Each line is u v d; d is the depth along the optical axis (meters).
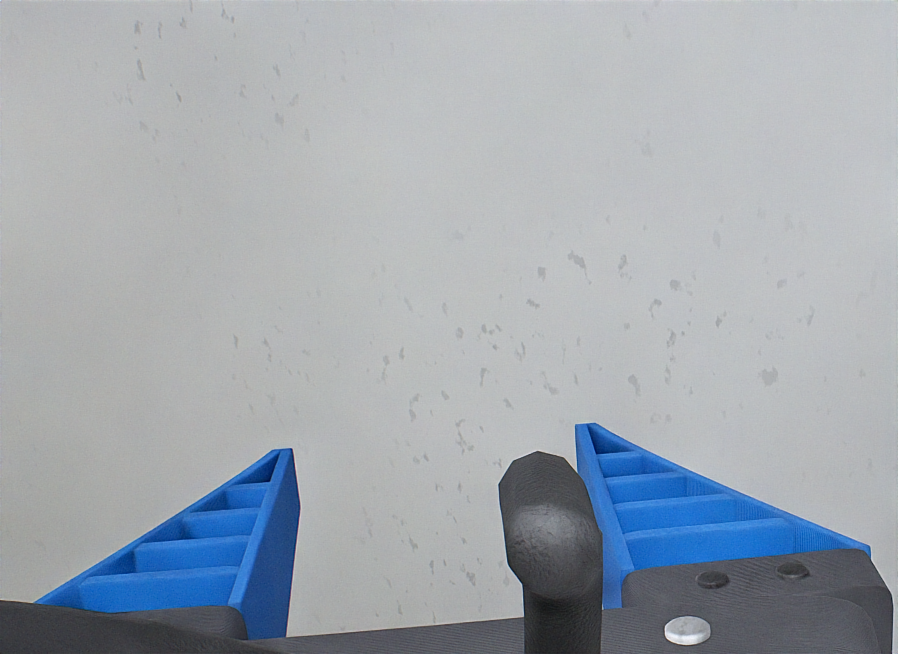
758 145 0.419
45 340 0.528
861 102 0.406
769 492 0.503
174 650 0.088
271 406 0.534
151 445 0.556
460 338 0.492
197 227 0.485
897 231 0.432
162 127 0.460
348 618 0.604
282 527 0.252
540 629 0.119
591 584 0.113
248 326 0.511
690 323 0.464
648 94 0.416
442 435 0.523
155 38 0.438
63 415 0.553
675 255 0.449
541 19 0.408
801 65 0.401
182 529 0.238
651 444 0.499
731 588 0.208
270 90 0.444
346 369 0.513
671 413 0.489
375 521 0.561
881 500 0.500
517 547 0.099
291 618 0.614
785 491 0.502
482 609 0.578
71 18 0.435
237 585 0.208
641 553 0.228
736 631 0.187
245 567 0.215
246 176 0.468
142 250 0.494
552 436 0.507
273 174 0.465
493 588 0.568
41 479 0.583
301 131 0.452
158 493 0.574
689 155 0.426
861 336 0.458
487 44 0.418
